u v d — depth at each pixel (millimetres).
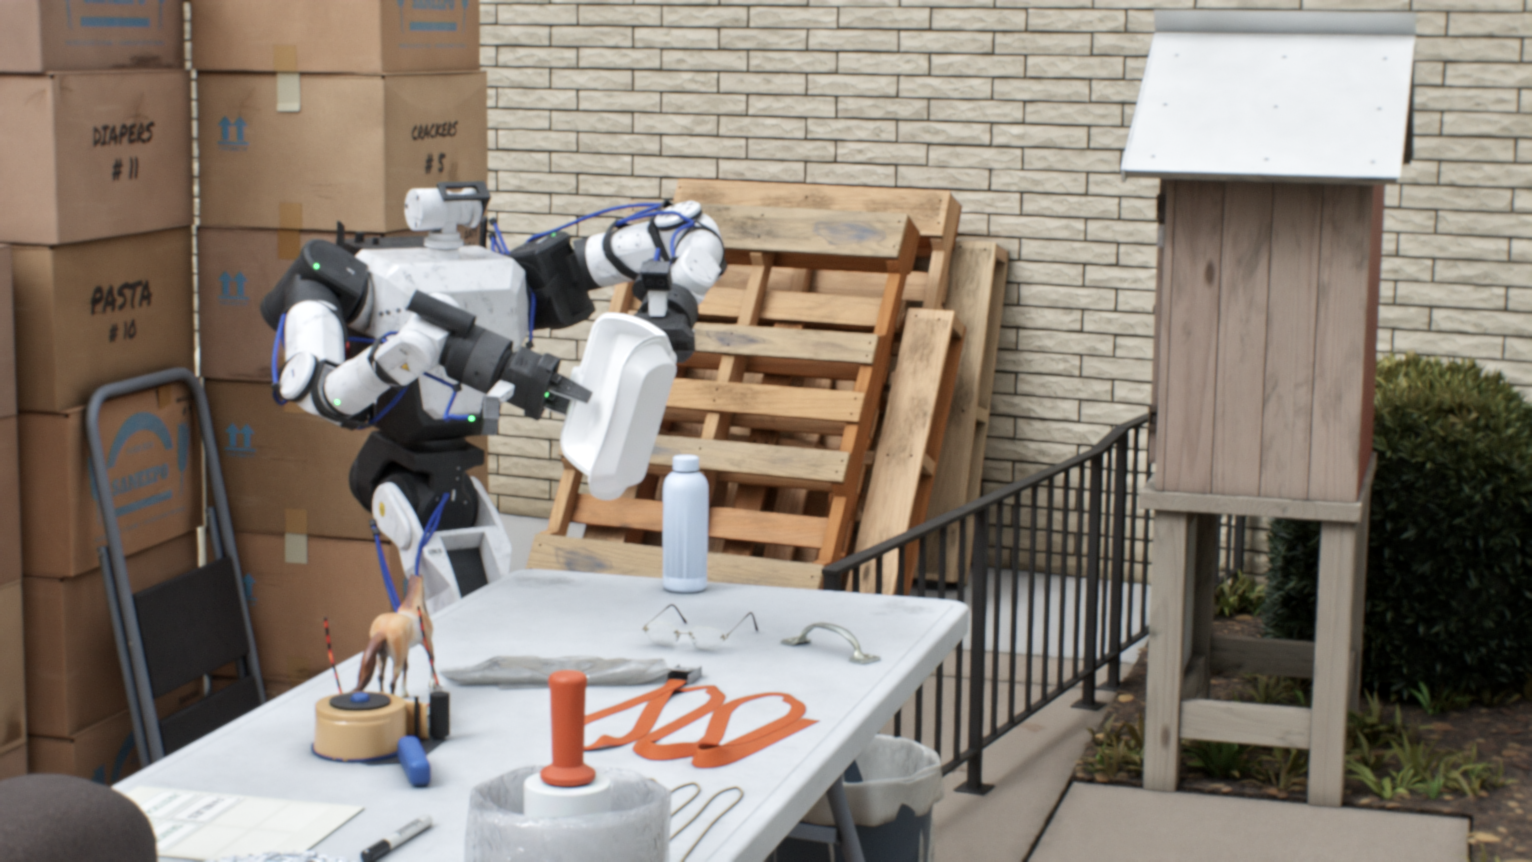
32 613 4654
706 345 7286
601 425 3654
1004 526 7699
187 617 4832
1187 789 5463
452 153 5158
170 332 4944
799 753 3089
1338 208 5172
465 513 4229
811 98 7771
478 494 4261
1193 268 5272
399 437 4152
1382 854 5058
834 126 7751
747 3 7821
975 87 7532
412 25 4958
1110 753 5557
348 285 4011
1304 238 5199
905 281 7239
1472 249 6965
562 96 8152
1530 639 6211
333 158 4892
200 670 4852
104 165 4656
